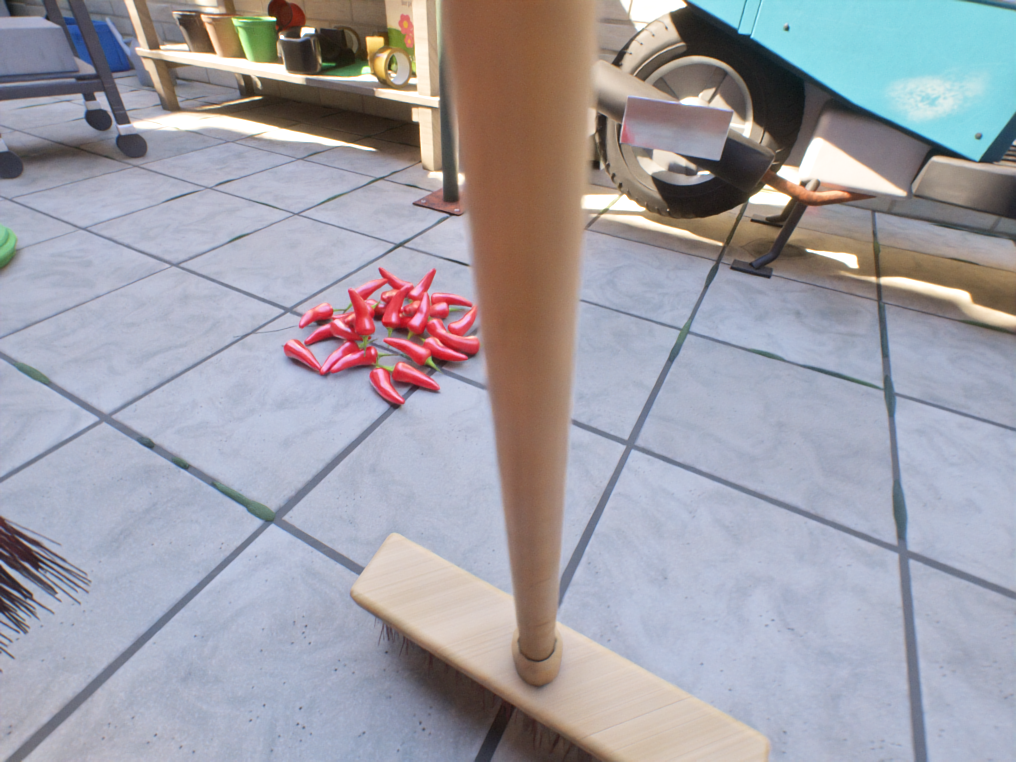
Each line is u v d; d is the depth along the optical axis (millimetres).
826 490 620
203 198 1264
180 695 422
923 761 409
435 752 399
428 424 682
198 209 1209
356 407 700
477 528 560
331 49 1577
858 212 1370
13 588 222
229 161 1494
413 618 380
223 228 1132
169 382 725
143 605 479
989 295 1029
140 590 490
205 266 997
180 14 1706
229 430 657
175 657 445
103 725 404
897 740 418
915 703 442
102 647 449
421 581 398
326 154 1588
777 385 776
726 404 736
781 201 1415
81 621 465
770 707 433
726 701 435
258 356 780
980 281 1076
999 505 614
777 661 462
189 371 746
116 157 1480
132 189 1293
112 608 476
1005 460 672
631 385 764
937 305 989
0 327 811
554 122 75
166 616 474
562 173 82
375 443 652
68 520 547
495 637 369
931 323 938
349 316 749
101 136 1637
